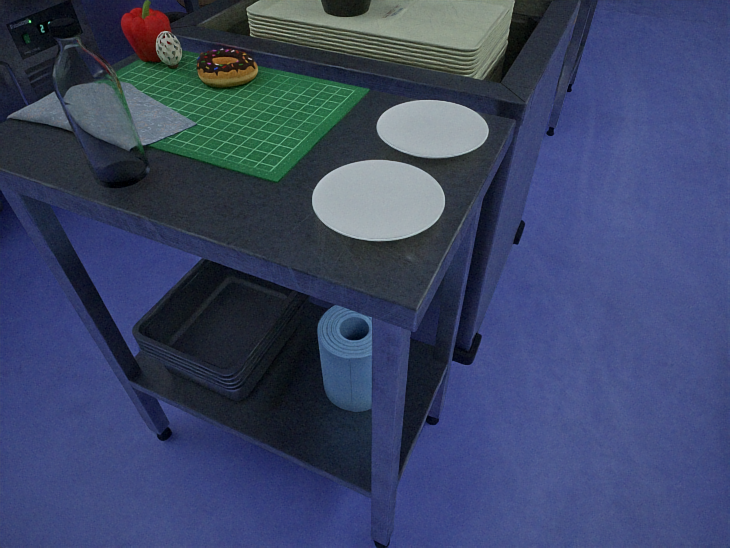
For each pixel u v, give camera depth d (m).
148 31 0.909
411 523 1.245
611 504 1.275
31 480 1.323
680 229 2.012
